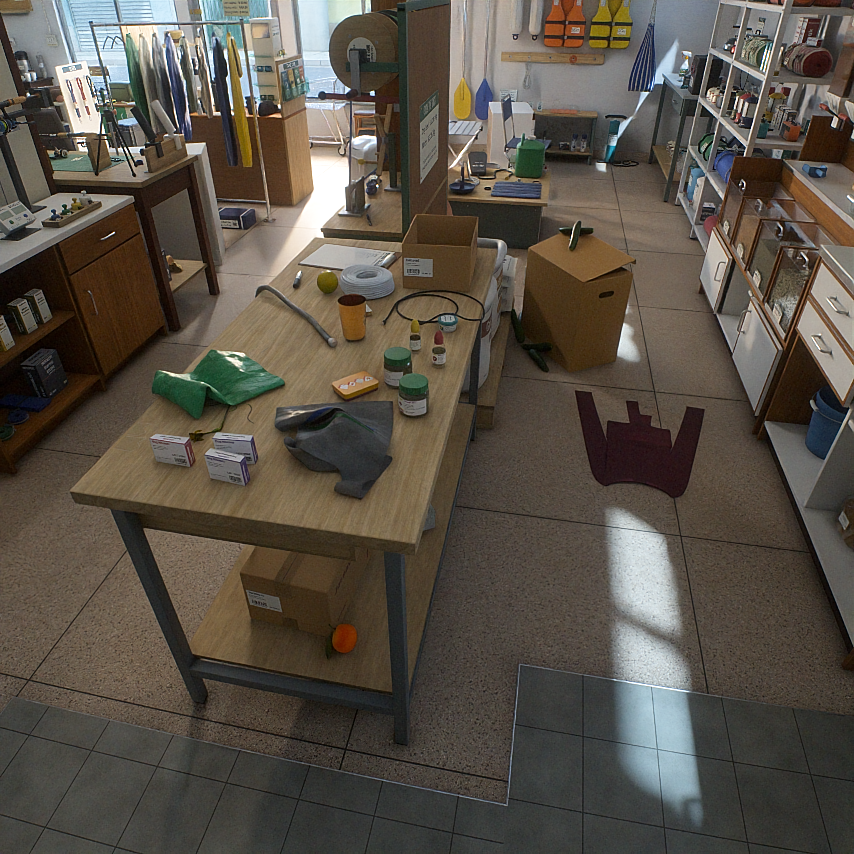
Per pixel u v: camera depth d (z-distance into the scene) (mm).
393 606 1311
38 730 1693
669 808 1534
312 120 7308
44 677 1829
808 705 1753
